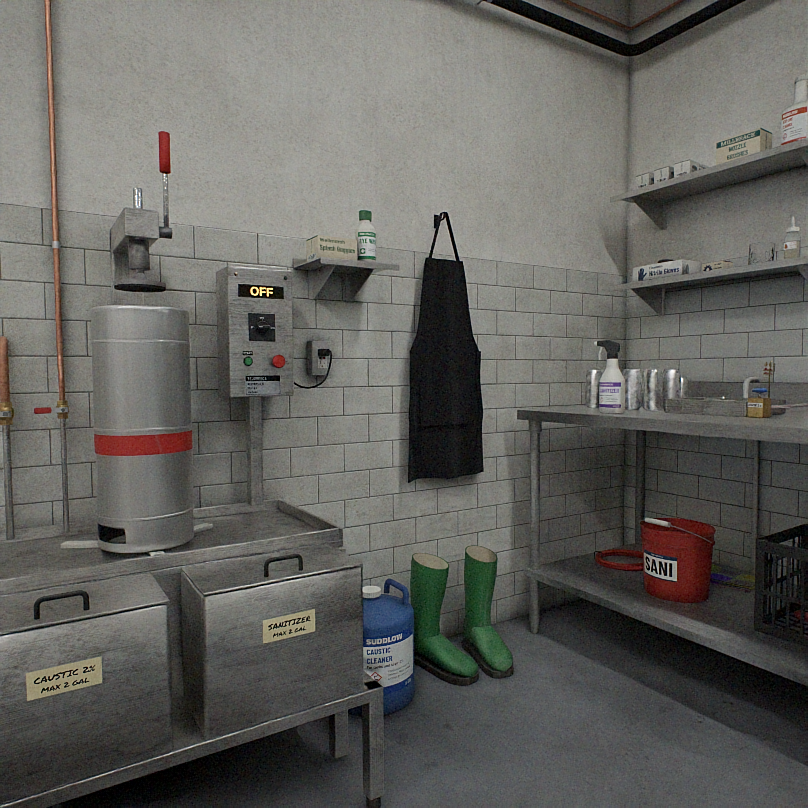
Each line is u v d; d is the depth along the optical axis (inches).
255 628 51.39
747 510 97.61
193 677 52.38
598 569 97.20
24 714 42.86
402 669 75.52
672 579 82.90
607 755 66.57
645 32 110.33
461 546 97.39
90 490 69.37
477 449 95.06
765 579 73.10
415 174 90.21
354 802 59.55
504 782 62.30
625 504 117.30
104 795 60.79
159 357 58.39
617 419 80.92
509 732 70.96
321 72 81.91
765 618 73.47
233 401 77.47
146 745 47.19
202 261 74.81
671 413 85.12
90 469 69.29
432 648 84.93
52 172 65.34
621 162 113.41
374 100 86.21
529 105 101.19
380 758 58.35
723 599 84.04
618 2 111.31
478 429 95.07
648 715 74.27
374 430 88.30
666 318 108.64
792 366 91.25
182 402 60.73
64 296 67.28
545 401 105.71
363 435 87.39
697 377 104.05
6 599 47.89
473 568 88.65
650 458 112.32
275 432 80.53
